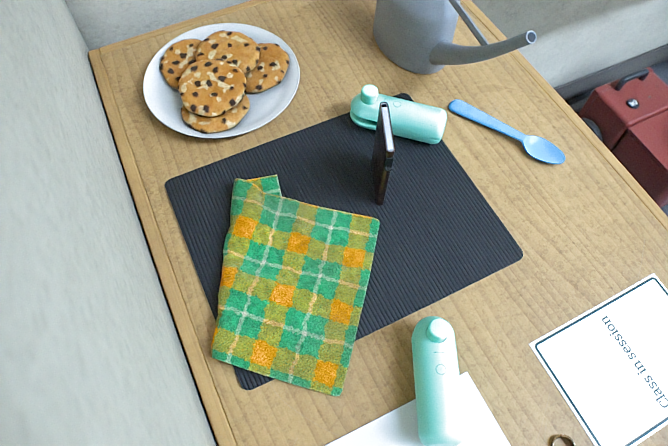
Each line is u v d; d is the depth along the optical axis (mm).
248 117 616
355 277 515
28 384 150
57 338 188
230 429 450
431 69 657
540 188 579
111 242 362
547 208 566
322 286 504
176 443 304
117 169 550
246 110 612
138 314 354
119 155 618
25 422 138
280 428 450
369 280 519
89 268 275
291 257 522
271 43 662
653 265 531
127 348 285
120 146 605
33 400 149
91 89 594
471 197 569
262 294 493
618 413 455
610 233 551
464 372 476
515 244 540
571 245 543
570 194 576
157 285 501
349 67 672
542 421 453
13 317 158
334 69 670
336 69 670
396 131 590
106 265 318
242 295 491
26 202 215
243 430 449
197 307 506
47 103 330
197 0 764
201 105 594
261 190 556
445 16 589
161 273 524
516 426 451
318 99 643
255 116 615
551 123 628
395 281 518
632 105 1376
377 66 673
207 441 412
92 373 211
